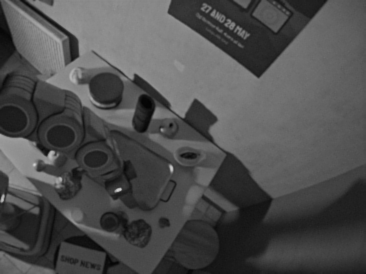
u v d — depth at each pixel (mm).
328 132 724
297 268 674
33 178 810
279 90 739
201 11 689
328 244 625
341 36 489
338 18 463
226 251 1253
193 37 786
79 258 963
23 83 281
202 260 1151
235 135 1037
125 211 882
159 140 1074
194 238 1198
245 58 729
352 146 691
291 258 743
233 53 742
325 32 511
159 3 751
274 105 795
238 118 951
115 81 1043
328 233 661
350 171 757
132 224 847
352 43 482
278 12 553
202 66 862
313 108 701
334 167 808
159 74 1035
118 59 1123
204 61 839
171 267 1476
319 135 758
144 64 1042
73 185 825
